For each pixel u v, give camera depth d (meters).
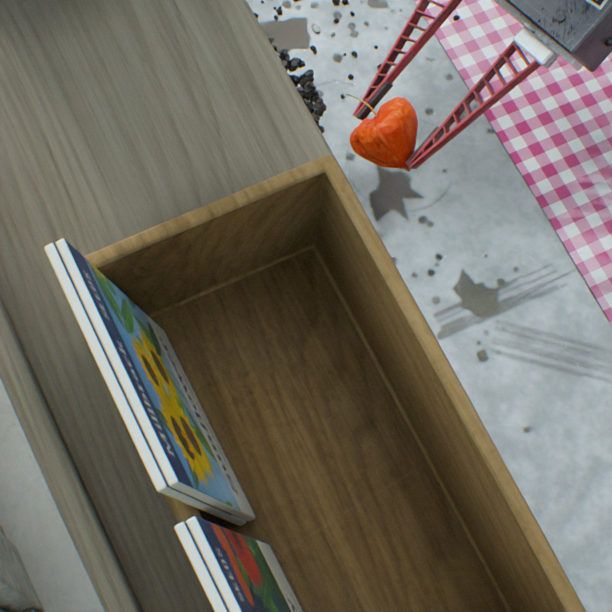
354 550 0.481
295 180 0.457
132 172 0.537
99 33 0.560
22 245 0.523
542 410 0.855
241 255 0.497
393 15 0.957
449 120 0.822
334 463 0.492
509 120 0.929
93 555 0.446
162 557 0.482
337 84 0.933
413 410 0.487
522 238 0.898
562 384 0.862
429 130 0.924
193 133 0.545
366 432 0.497
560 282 0.888
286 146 0.545
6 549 0.873
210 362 0.504
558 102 0.937
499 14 0.961
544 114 0.933
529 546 0.419
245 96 0.552
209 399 0.499
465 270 0.887
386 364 0.496
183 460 0.389
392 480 0.491
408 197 0.904
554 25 0.766
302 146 0.545
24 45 0.556
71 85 0.550
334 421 0.498
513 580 0.455
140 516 0.487
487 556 0.476
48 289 0.517
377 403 0.502
